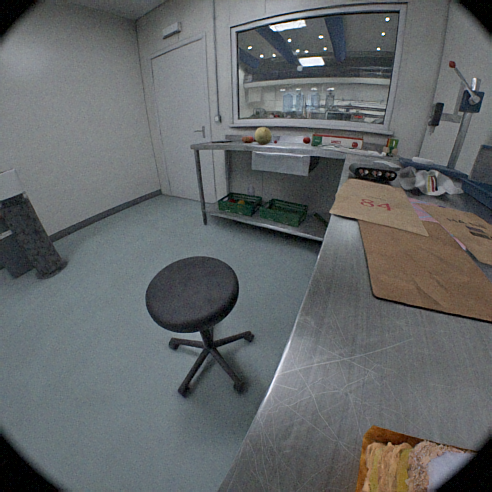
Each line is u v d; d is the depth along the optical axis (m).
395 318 0.113
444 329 0.100
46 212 1.733
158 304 0.536
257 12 1.307
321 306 0.127
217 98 1.910
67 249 1.734
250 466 0.056
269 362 0.872
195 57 1.786
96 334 0.958
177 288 0.595
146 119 2.550
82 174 2.000
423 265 0.157
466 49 0.618
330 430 0.065
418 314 0.113
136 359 0.860
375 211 0.265
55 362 0.774
